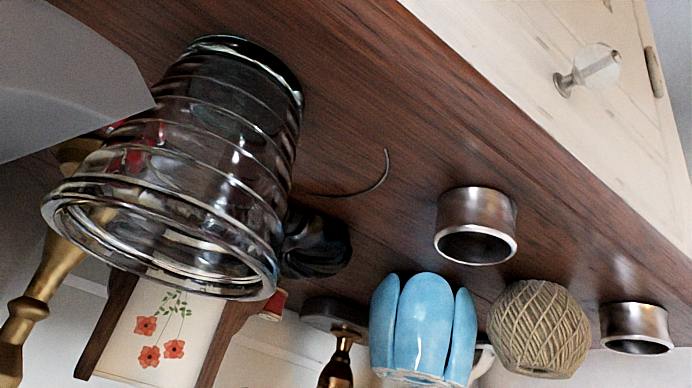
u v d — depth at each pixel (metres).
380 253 0.323
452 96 0.177
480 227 0.205
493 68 0.234
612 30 0.403
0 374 0.220
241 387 0.478
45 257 0.255
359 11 0.153
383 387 0.552
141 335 0.334
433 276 0.328
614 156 0.291
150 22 0.174
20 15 0.060
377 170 0.229
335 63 0.171
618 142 0.301
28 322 0.241
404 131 0.197
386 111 0.188
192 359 0.349
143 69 0.200
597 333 0.368
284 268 0.334
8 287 0.344
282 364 0.515
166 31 0.176
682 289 0.274
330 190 0.259
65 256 0.257
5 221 0.331
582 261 0.265
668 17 0.776
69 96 0.064
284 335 0.520
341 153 0.223
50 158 0.309
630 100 0.367
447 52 0.168
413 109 0.184
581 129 0.273
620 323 0.293
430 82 0.173
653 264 0.256
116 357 0.320
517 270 0.296
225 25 0.166
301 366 0.529
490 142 0.195
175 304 0.356
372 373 0.577
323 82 0.182
